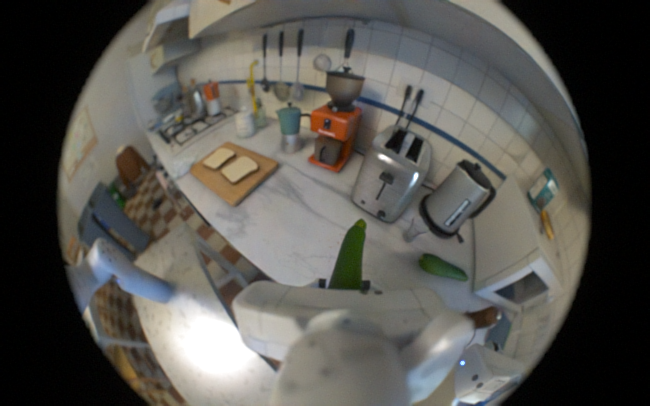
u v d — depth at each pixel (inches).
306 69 21.07
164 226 47.88
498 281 8.66
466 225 18.59
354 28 13.10
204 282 15.35
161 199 55.54
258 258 13.88
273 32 17.11
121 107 26.89
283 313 3.73
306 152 24.55
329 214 17.78
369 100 20.37
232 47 21.64
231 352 10.79
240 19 10.02
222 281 36.63
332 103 17.73
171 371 5.42
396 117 20.19
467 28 3.39
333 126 17.16
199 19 7.17
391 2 5.05
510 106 8.28
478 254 14.27
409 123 18.99
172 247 16.99
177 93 38.66
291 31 16.28
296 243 15.30
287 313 3.74
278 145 25.27
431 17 4.96
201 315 12.65
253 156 21.67
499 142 12.44
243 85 28.99
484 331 8.53
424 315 3.72
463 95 12.41
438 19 4.70
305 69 21.13
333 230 16.59
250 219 16.35
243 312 3.67
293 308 4.73
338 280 7.81
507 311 9.10
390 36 12.06
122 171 29.62
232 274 38.49
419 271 14.24
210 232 50.70
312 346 2.40
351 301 5.15
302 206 18.10
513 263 7.60
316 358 2.02
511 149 11.42
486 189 11.12
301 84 21.27
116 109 23.79
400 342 3.11
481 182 11.14
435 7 3.14
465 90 11.78
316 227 16.62
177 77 38.56
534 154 8.36
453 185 13.89
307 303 4.98
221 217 16.02
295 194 19.08
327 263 14.36
